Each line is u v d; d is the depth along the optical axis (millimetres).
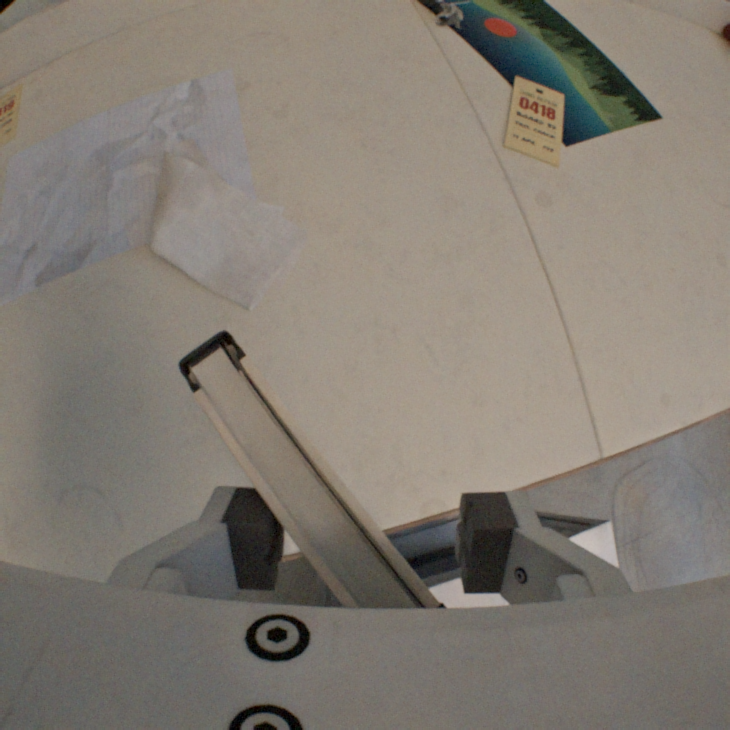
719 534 1376
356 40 453
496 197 440
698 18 529
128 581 76
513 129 449
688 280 454
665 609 60
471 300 425
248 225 405
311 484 104
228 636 58
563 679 51
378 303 417
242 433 116
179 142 420
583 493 1344
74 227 401
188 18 443
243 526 97
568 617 61
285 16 452
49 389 383
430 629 61
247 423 107
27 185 401
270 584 103
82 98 418
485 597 562
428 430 409
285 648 56
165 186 393
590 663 53
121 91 423
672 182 470
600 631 58
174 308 402
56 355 387
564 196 449
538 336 427
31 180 402
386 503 400
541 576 91
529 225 440
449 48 463
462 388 415
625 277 444
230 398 109
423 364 415
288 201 421
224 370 111
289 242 407
